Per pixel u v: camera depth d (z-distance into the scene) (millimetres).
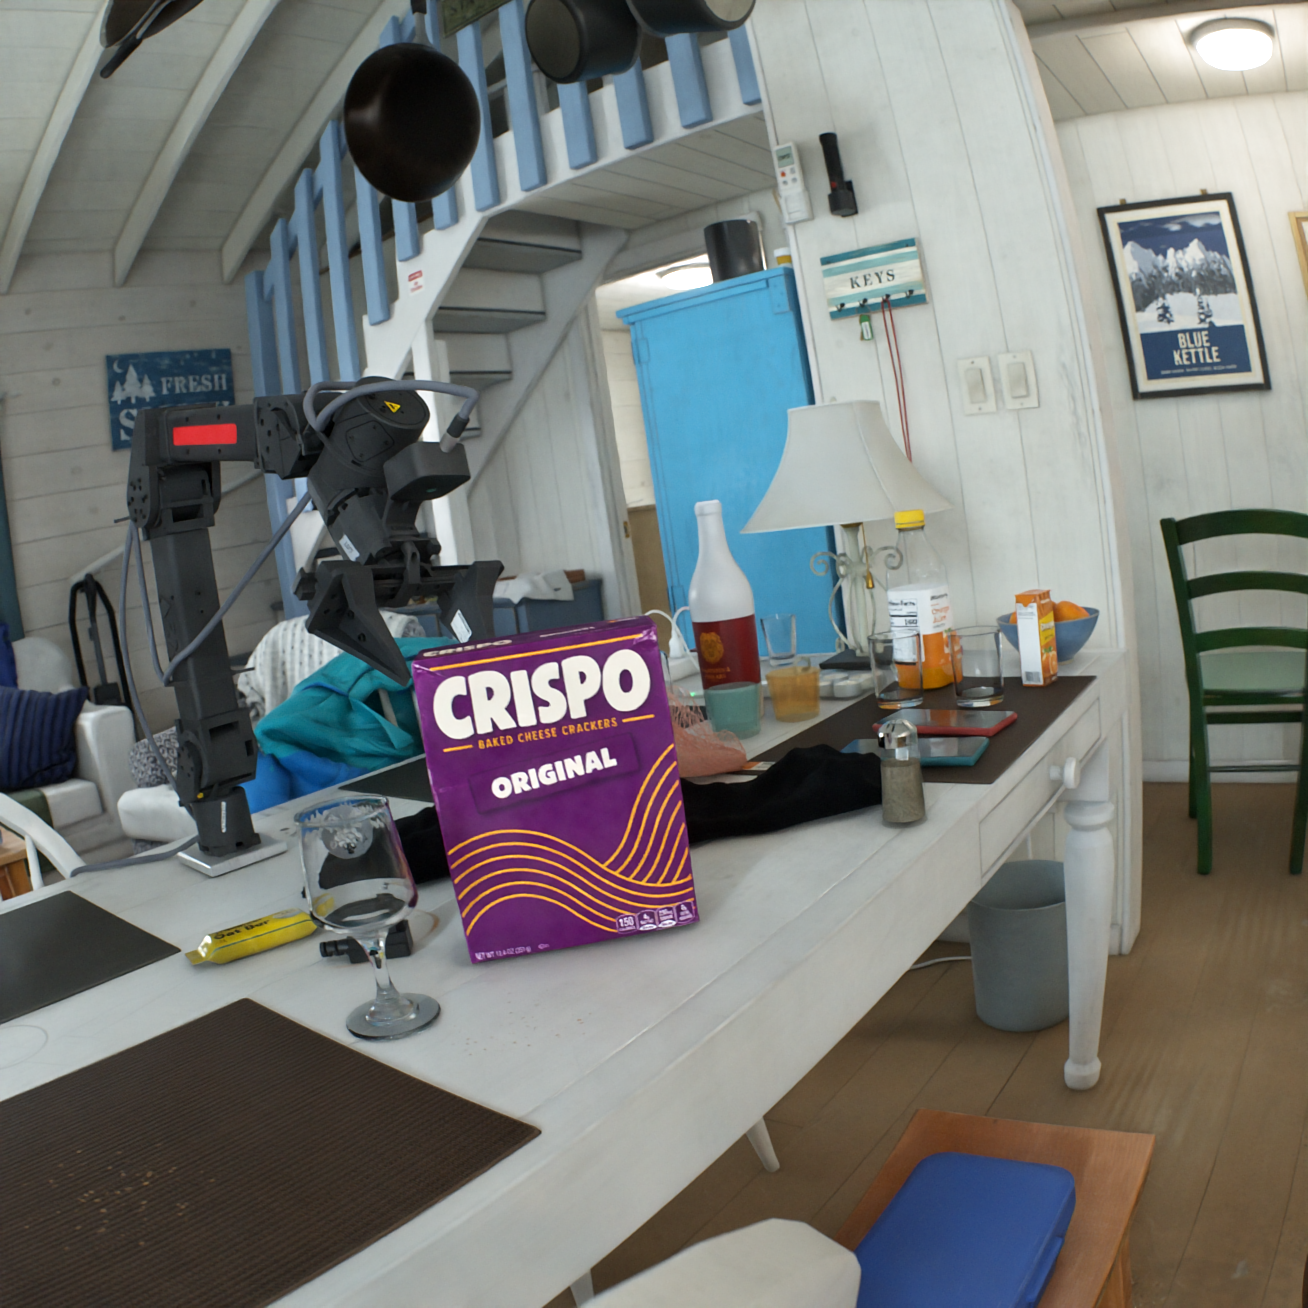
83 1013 623
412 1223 390
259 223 4335
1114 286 2672
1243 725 2738
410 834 864
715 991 591
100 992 661
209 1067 540
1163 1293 975
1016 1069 1617
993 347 1850
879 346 1998
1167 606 2827
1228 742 2778
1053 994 1711
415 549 700
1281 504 2529
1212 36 1791
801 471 1441
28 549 3852
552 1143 449
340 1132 466
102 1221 375
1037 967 1695
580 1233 451
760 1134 1446
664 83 2581
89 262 3982
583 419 4022
